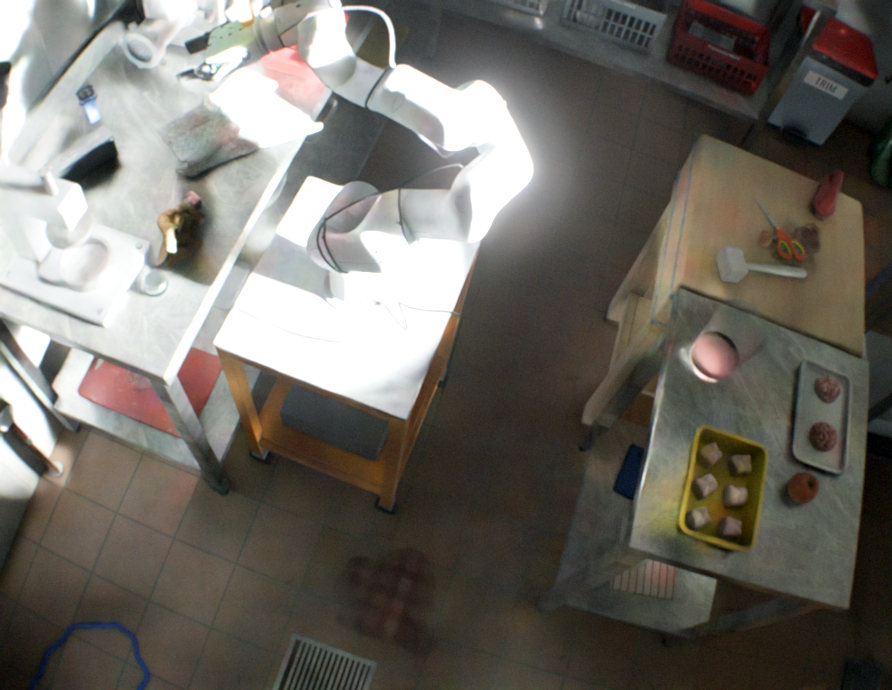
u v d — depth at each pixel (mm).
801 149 3151
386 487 1951
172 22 1504
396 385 1531
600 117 3030
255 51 1197
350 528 2165
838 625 2203
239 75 1690
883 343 2335
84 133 1572
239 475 2186
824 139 3115
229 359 1563
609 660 2085
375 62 2667
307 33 1150
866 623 2215
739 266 1603
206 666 1926
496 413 2387
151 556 2039
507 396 2418
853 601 2246
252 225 1549
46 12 1379
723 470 1410
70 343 1365
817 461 1445
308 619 2031
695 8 2944
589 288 2642
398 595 2097
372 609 2069
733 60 2793
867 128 3305
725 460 1420
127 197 1509
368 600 2079
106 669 1868
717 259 1651
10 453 1868
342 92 1255
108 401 1974
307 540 2131
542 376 2466
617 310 2506
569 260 2683
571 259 2687
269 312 1565
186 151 1575
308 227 1670
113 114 1606
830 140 3221
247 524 2126
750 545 1300
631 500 2068
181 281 1438
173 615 1975
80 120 1588
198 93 1660
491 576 2157
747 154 1837
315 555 2115
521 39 3188
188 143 1586
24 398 1858
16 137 1452
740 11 3040
